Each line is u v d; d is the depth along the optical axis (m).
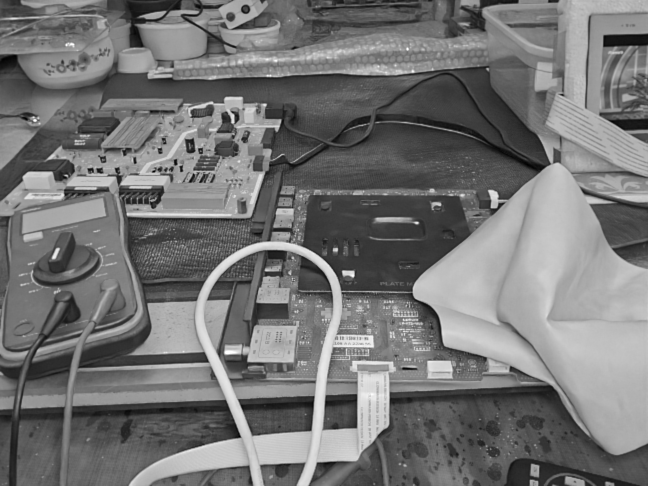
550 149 0.652
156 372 0.396
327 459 0.379
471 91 0.812
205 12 1.092
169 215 0.540
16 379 0.393
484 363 0.379
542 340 0.344
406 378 0.370
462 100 0.795
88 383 0.389
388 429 0.450
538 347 0.349
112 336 0.379
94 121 0.713
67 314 0.377
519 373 0.371
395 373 0.373
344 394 0.403
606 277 0.418
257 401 0.403
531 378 0.368
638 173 0.587
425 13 1.211
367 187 0.587
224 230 0.523
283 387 0.395
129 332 0.382
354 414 0.463
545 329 0.341
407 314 0.419
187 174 0.592
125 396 0.394
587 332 0.342
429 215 0.517
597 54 0.576
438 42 0.911
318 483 0.396
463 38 0.924
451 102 0.789
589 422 0.350
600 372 0.336
